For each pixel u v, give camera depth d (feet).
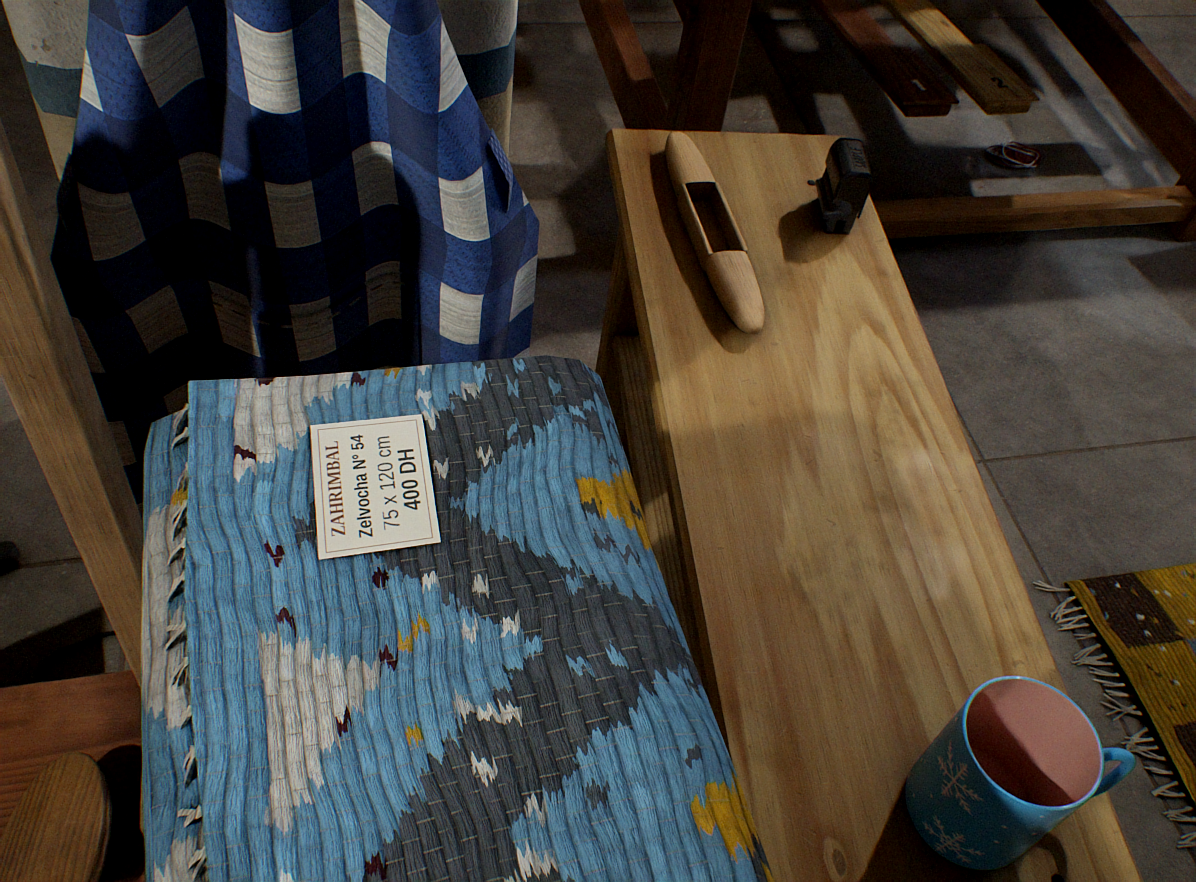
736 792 1.553
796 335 3.775
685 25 5.607
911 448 3.512
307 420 1.838
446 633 1.613
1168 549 5.737
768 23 8.539
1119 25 7.867
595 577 1.696
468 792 1.470
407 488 1.769
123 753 2.757
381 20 1.958
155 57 1.905
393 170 2.297
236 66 2.002
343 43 2.060
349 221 2.344
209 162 2.209
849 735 2.867
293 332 2.437
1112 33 7.829
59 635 4.752
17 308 1.730
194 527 1.673
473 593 1.662
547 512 1.768
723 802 1.510
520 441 1.859
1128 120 8.256
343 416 1.853
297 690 1.529
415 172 2.245
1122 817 4.778
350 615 1.616
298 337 2.453
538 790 1.483
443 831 1.436
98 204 2.079
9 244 1.637
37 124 6.822
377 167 2.299
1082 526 5.768
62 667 4.664
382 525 1.719
